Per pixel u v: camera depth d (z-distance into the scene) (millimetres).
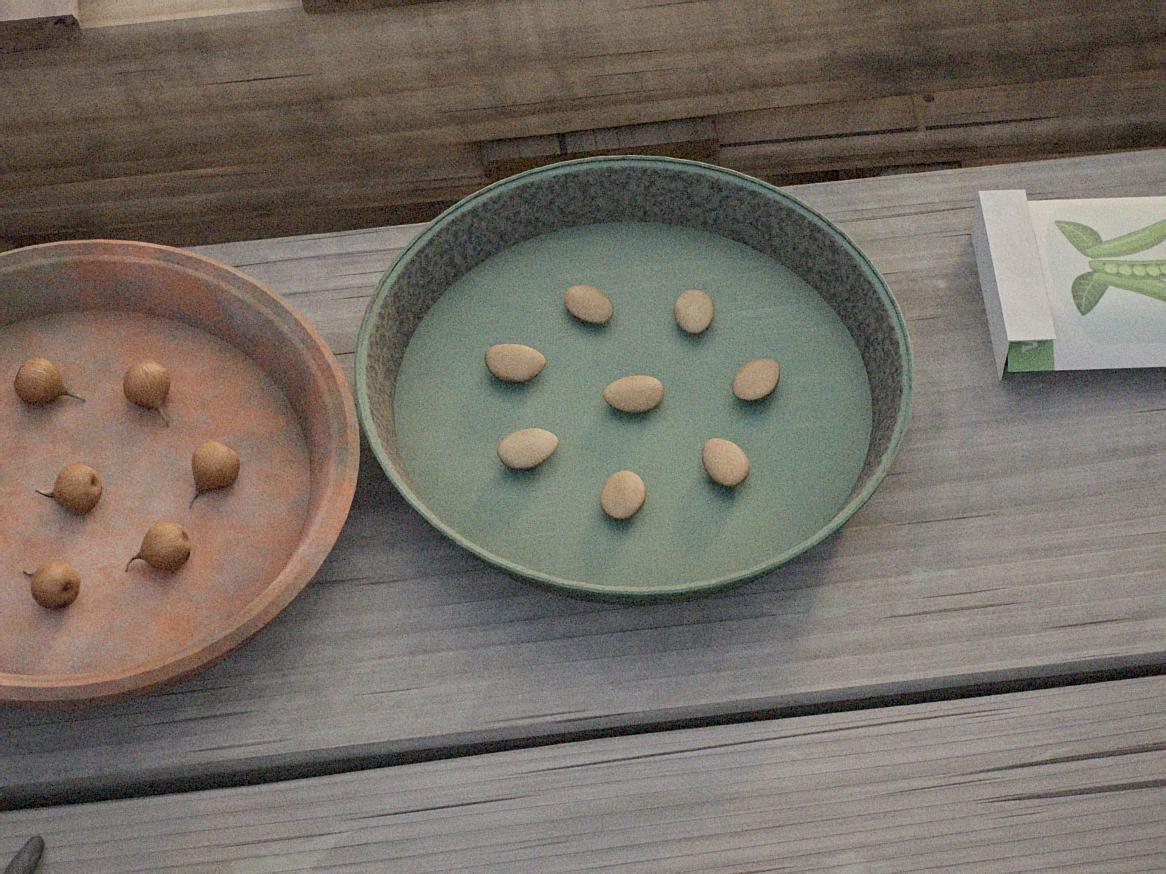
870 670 997
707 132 1241
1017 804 967
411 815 964
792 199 1089
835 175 1390
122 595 1005
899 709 988
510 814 964
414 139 1223
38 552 1015
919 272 1102
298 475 1035
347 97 1198
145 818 963
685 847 957
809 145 1259
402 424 1054
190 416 1051
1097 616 1010
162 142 1203
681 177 1101
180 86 1180
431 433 1052
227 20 1158
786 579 1018
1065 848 957
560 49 1194
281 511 1026
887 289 1063
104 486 1032
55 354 1067
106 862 953
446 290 1091
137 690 963
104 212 1241
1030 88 1280
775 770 974
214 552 1015
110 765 973
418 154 1255
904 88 1244
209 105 1190
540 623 1007
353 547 1026
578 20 1182
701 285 1093
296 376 1049
